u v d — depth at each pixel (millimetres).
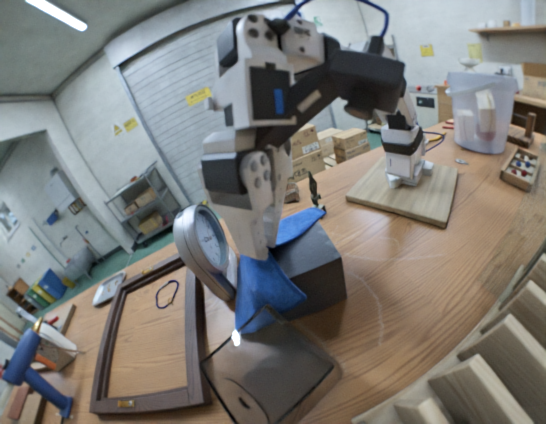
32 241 1932
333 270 169
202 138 2284
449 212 237
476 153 315
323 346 174
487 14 550
